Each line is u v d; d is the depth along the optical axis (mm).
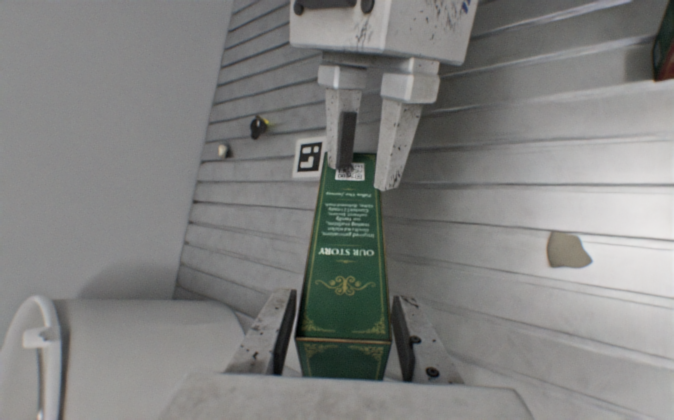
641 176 303
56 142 583
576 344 313
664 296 280
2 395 501
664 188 301
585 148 333
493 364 347
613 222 309
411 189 443
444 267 409
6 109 530
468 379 359
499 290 356
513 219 361
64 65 586
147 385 424
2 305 539
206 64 805
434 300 397
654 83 312
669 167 293
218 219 712
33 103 556
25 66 546
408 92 128
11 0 528
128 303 505
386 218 472
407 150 154
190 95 777
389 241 449
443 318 387
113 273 667
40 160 567
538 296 334
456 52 140
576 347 308
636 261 294
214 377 53
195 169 797
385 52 113
